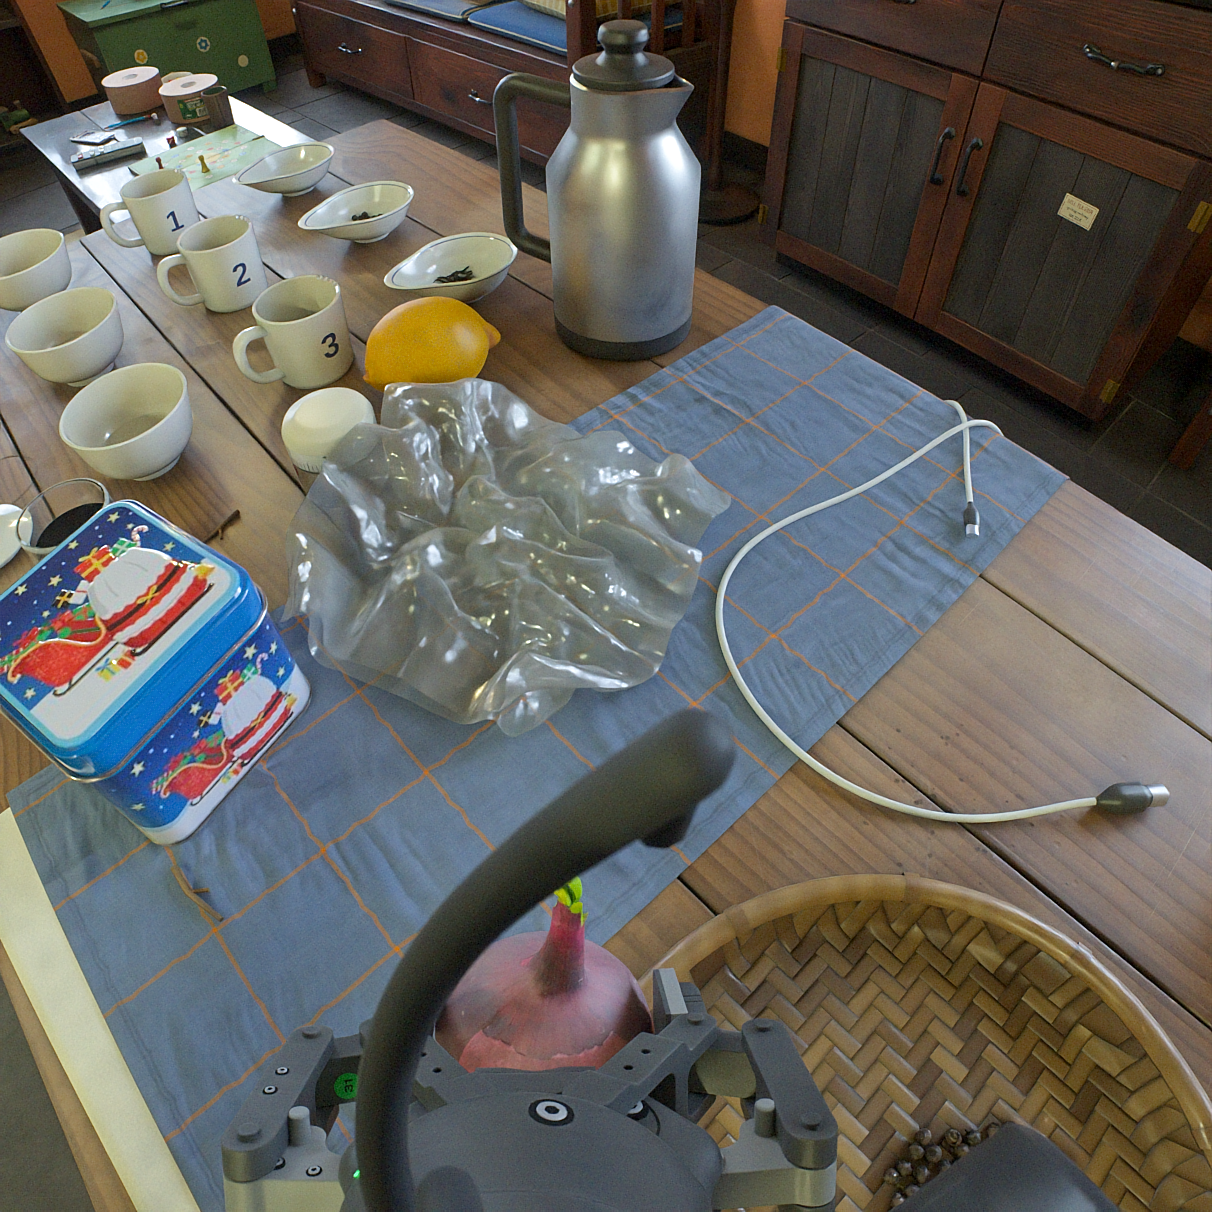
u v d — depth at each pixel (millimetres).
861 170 1724
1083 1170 299
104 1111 316
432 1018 74
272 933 367
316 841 396
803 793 413
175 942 362
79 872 382
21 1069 962
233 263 657
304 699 438
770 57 2227
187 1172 303
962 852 391
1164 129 1228
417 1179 118
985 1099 317
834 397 602
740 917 343
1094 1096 315
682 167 530
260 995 349
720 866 390
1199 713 436
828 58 1607
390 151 899
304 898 378
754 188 2431
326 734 433
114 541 382
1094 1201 61
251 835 397
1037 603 486
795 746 422
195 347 661
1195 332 1790
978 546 511
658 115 499
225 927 367
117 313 617
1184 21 1129
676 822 66
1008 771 417
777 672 455
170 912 371
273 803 408
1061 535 521
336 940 366
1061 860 386
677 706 443
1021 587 494
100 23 2558
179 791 373
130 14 2601
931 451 566
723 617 479
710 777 51
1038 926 336
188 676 349
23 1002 343
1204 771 413
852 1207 294
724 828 401
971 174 1531
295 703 430
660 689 450
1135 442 1713
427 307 560
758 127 2412
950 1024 337
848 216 1824
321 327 580
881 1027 338
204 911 371
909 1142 308
